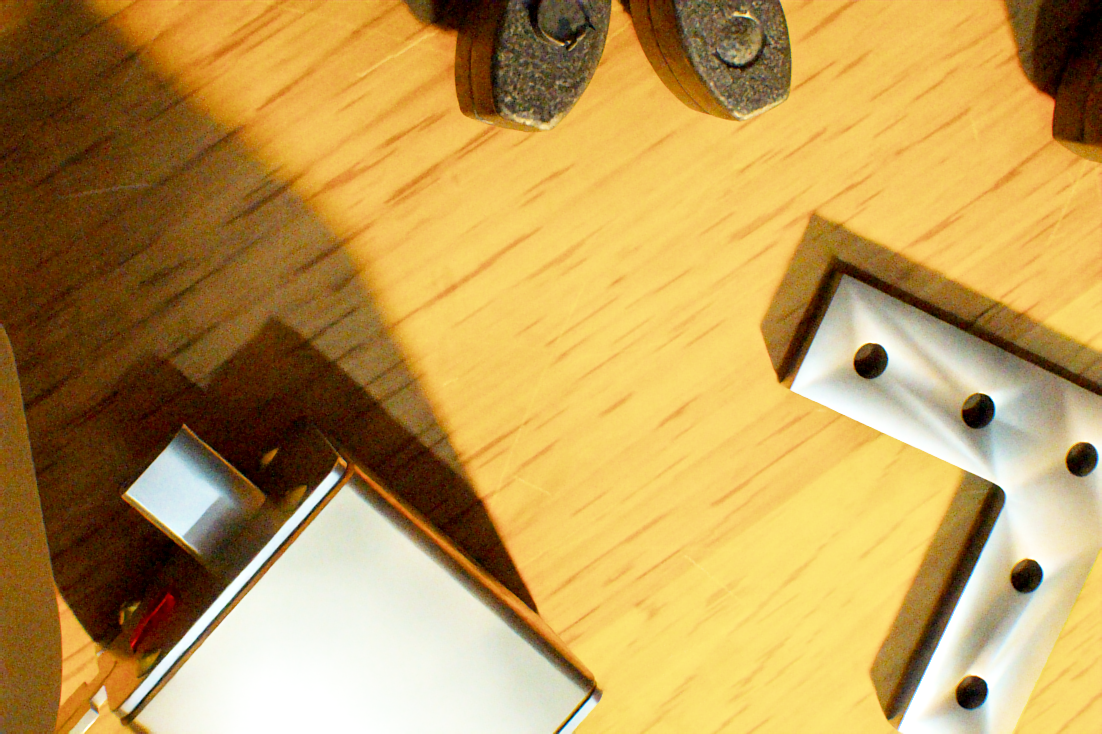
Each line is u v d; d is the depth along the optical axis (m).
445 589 0.282
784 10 0.313
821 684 0.332
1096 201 0.331
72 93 0.289
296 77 0.296
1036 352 0.333
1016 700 0.337
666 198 0.313
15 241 0.290
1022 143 0.326
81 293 0.293
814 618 0.330
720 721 0.329
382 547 0.279
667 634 0.324
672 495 0.321
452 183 0.304
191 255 0.296
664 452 0.319
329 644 0.279
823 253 0.321
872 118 0.319
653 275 0.314
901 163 0.322
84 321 0.294
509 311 0.310
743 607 0.327
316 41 0.296
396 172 0.302
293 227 0.299
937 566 0.334
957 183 0.325
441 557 0.282
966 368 0.325
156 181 0.294
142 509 0.283
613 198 0.311
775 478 0.325
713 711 0.328
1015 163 0.327
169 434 0.286
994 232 0.328
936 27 0.320
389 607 0.281
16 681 0.097
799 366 0.319
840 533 0.329
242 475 0.288
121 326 0.295
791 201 0.318
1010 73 0.324
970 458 0.328
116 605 0.301
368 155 0.301
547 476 0.315
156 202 0.294
